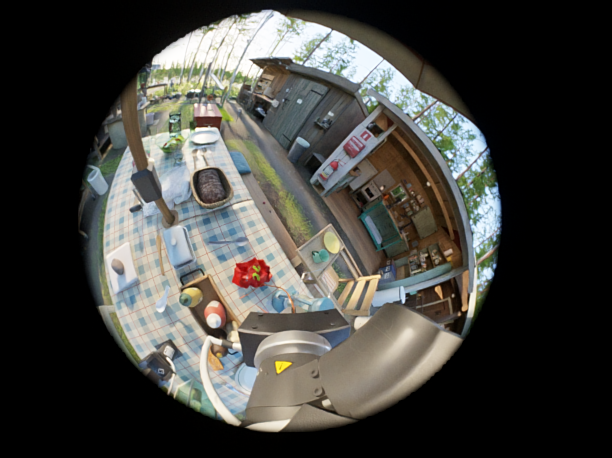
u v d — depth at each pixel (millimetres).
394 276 1955
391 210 2746
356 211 3175
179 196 393
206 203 457
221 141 728
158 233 294
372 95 778
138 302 126
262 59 1604
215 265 385
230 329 241
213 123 1399
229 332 220
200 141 610
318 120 1932
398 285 1652
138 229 235
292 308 161
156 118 1059
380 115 1094
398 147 2151
